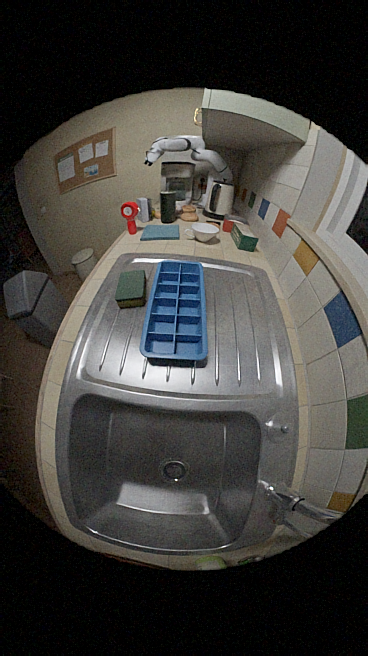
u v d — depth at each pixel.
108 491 0.201
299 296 0.312
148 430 0.329
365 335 0.115
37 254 2.058
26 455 0.416
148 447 0.304
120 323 0.295
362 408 0.091
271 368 0.272
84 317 0.287
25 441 0.514
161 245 0.451
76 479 0.126
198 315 0.281
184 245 0.461
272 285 0.398
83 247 1.271
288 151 0.142
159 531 0.098
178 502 0.214
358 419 0.090
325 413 0.173
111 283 0.344
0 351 0.891
